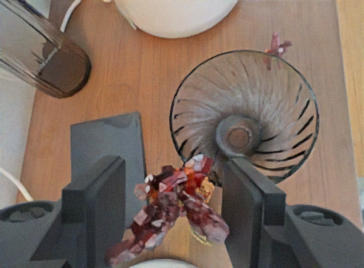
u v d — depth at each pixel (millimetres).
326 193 265
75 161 320
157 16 286
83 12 386
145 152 315
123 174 92
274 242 53
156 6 270
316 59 299
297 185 272
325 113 283
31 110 396
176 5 268
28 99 391
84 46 371
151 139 317
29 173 341
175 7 271
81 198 57
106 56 359
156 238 78
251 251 61
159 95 329
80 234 55
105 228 68
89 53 366
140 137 310
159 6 270
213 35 333
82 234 56
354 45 1126
